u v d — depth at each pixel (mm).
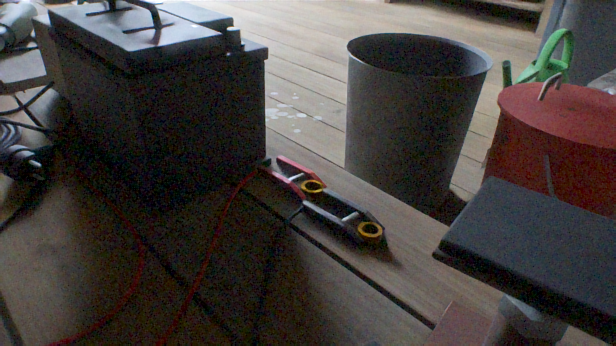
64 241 440
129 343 343
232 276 409
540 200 293
